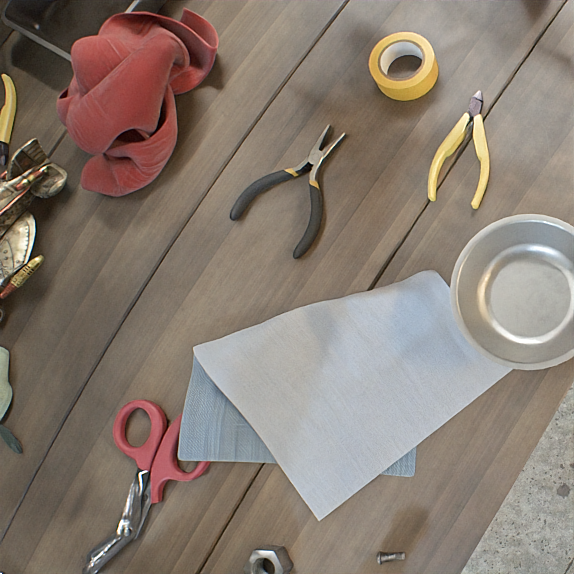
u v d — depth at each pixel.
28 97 0.467
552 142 0.451
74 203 0.448
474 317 0.401
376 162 0.450
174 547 0.401
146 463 0.403
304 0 0.477
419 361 0.421
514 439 0.413
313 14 0.474
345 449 0.409
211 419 0.407
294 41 0.470
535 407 0.417
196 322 0.430
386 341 0.420
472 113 0.447
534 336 0.412
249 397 0.409
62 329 0.430
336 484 0.407
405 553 0.401
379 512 0.405
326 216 0.443
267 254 0.438
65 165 0.454
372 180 0.447
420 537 0.402
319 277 0.435
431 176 0.436
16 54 0.476
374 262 0.436
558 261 0.420
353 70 0.464
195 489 0.409
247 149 0.453
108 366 0.424
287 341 0.414
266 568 0.399
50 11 0.482
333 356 0.417
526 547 1.234
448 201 0.443
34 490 0.408
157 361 0.425
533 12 0.471
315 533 0.403
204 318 0.430
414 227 0.440
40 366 0.425
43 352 0.427
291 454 0.410
